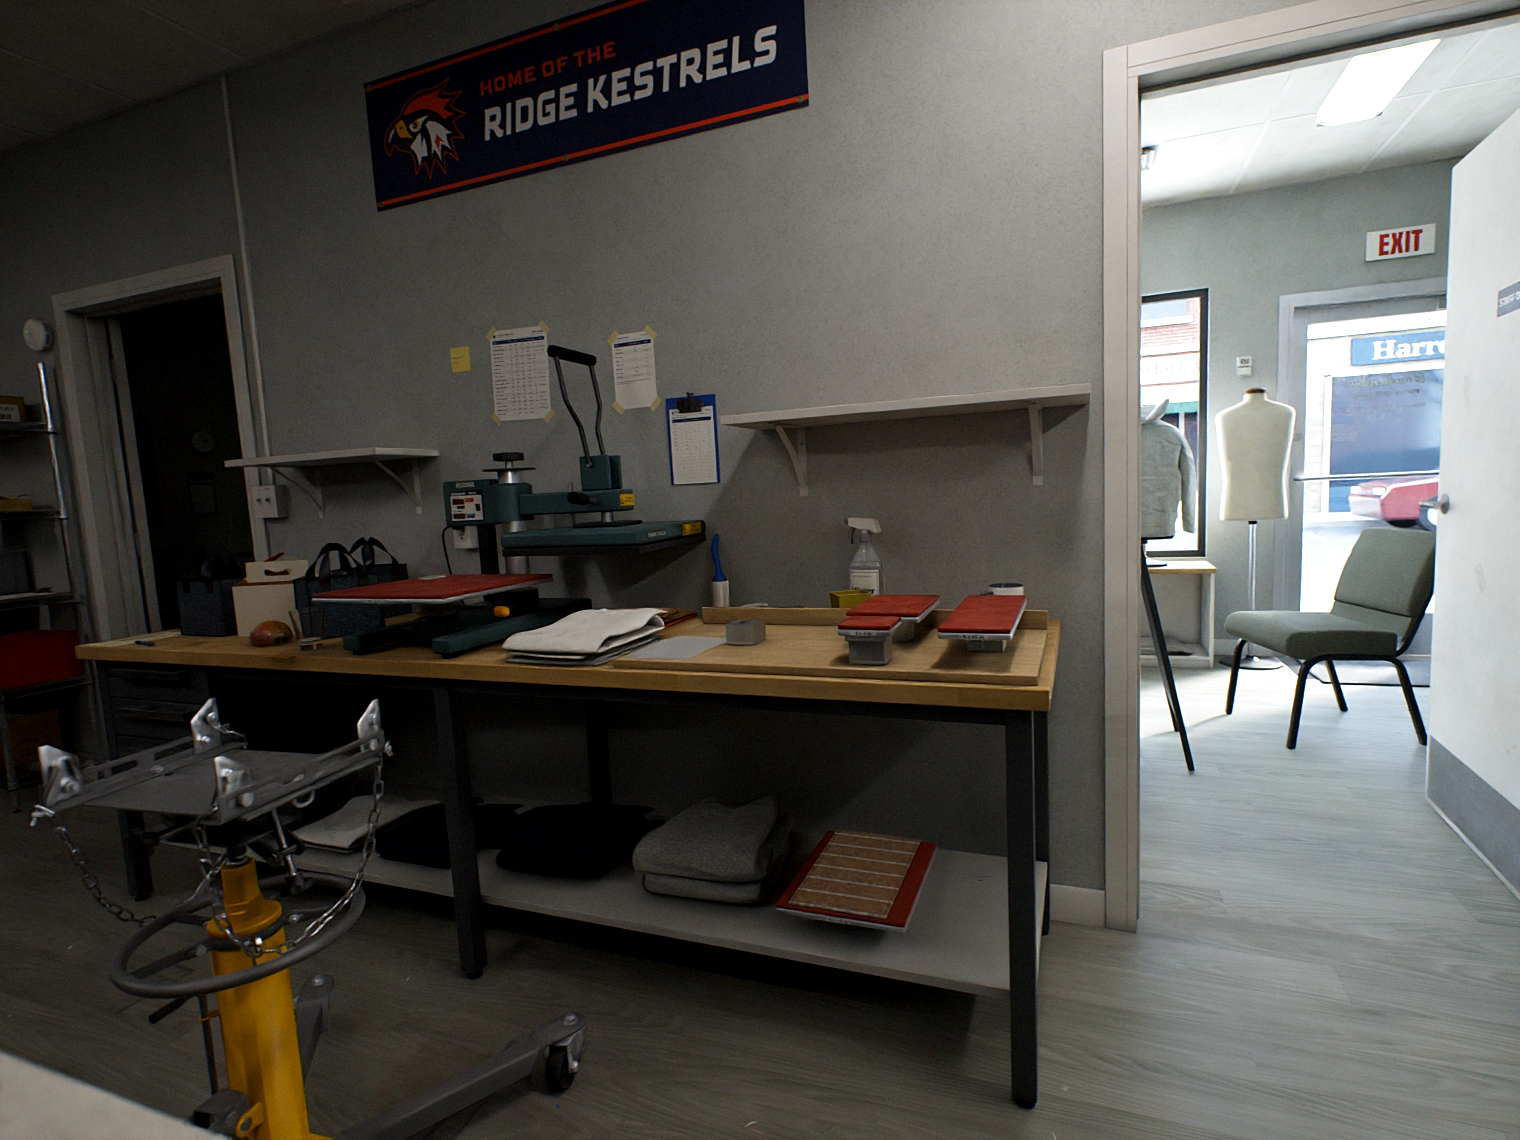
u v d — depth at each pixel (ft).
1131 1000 5.737
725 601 7.264
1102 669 6.452
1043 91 6.102
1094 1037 5.381
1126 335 6.060
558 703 8.526
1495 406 7.111
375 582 7.623
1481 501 7.386
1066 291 6.212
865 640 4.875
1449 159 13.790
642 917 5.956
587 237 7.713
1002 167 6.274
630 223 7.525
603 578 8.121
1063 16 5.991
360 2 8.013
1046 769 6.409
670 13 7.120
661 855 6.147
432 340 8.560
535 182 7.853
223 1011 4.060
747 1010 5.842
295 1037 4.281
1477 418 7.465
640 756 8.218
